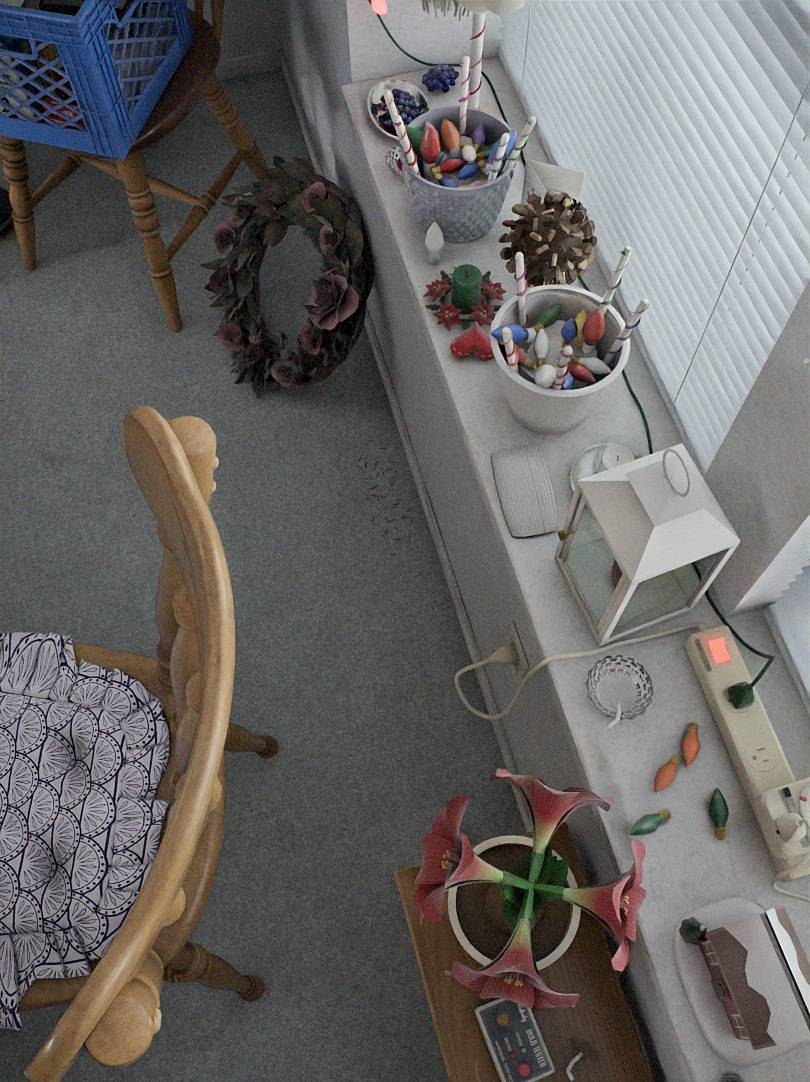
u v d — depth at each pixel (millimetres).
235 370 2038
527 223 1210
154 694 1263
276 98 2403
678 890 1010
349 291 1758
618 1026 1135
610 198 1277
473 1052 1124
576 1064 1118
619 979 1239
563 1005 866
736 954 897
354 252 1773
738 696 1046
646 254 1206
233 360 2050
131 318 2101
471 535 1509
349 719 1709
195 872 1164
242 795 1652
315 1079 1461
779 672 1114
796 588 1052
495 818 1633
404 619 1791
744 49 901
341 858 1606
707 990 955
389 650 1765
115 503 1901
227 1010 1504
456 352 1296
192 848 657
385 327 1864
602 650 1118
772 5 832
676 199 1103
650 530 948
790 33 815
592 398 1170
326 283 1766
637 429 1259
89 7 1452
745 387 1066
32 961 1109
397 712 1714
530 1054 1096
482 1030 1111
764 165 921
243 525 1878
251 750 1592
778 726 1086
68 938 1111
